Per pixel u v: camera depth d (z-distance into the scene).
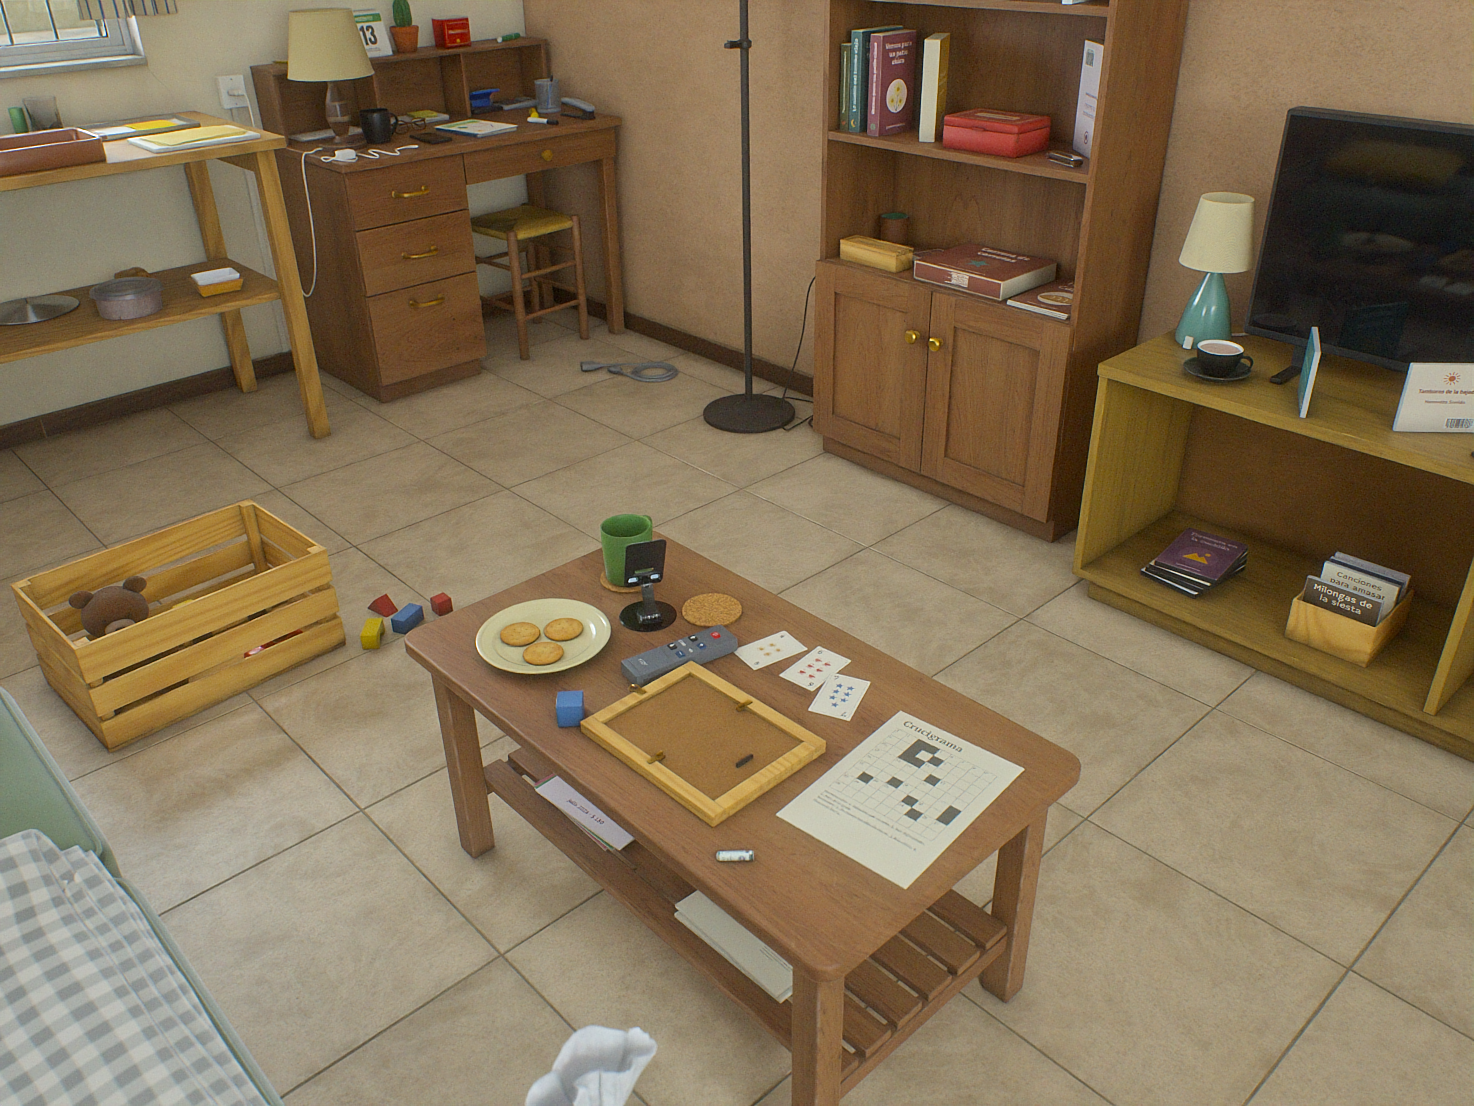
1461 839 1.995
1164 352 2.454
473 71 4.082
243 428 3.610
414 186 3.533
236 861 2.003
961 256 2.927
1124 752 2.208
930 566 2.814
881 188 3.154
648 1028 1.696
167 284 3.423
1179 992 1.734
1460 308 2.078
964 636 2.553
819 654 1.750
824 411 3.272
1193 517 2.834
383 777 2.185
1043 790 1.483
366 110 3.600
